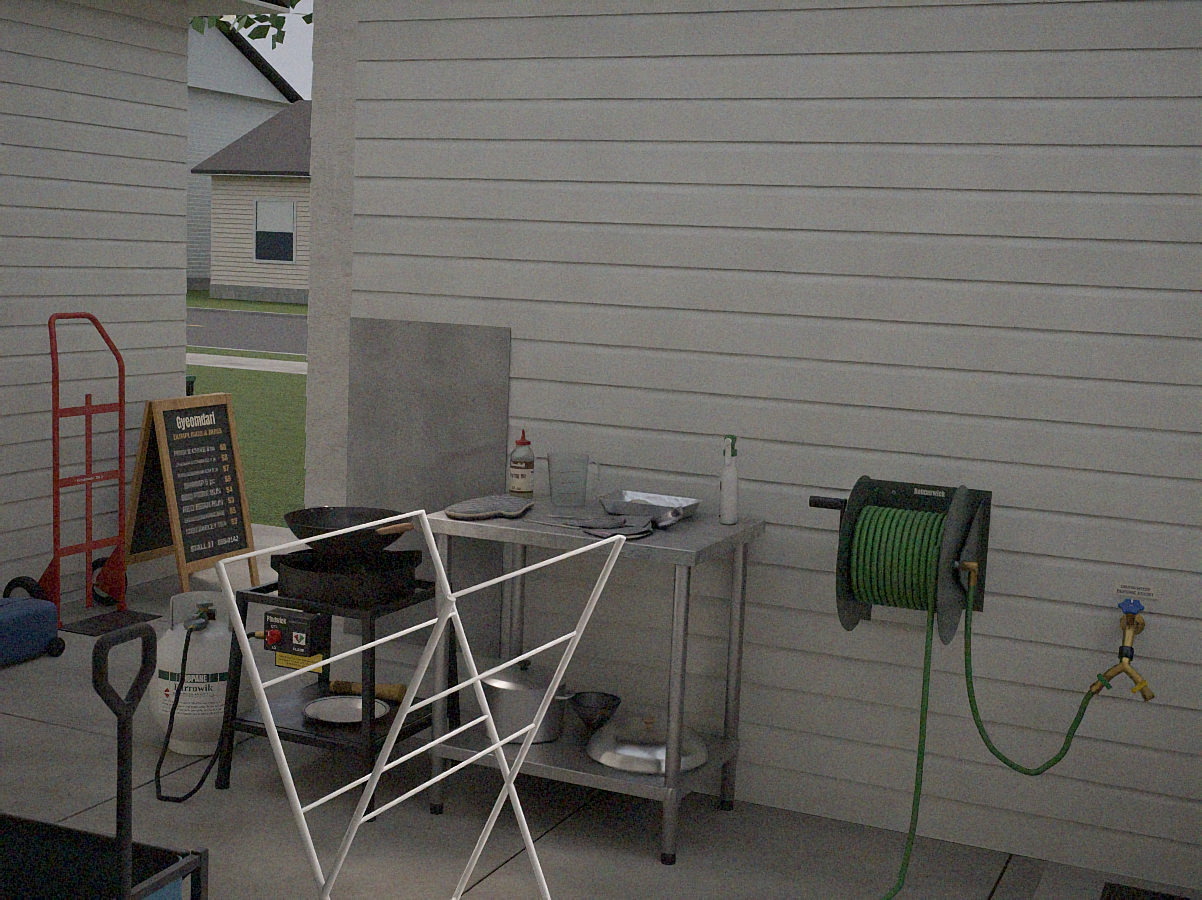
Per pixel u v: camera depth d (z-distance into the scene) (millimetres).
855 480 4117
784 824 4189
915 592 3729
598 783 3929
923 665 4090
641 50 4246
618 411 4388
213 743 4555
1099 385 3834
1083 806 3954
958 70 3898
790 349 4155
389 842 3948
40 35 5921
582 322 4408
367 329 4704
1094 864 3962
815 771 4248
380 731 4212
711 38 4160
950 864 3957
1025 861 3998
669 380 4312
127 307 6499
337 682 4551
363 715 4075
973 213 3918
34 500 6118
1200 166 3685
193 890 2516
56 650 5518
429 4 4509
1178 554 3794
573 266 4404
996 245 3904
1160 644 3834
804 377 4149
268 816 4090
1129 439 3817
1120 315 3794
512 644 4502
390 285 4661
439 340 4602
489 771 4513
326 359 4792
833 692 4203
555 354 4455
